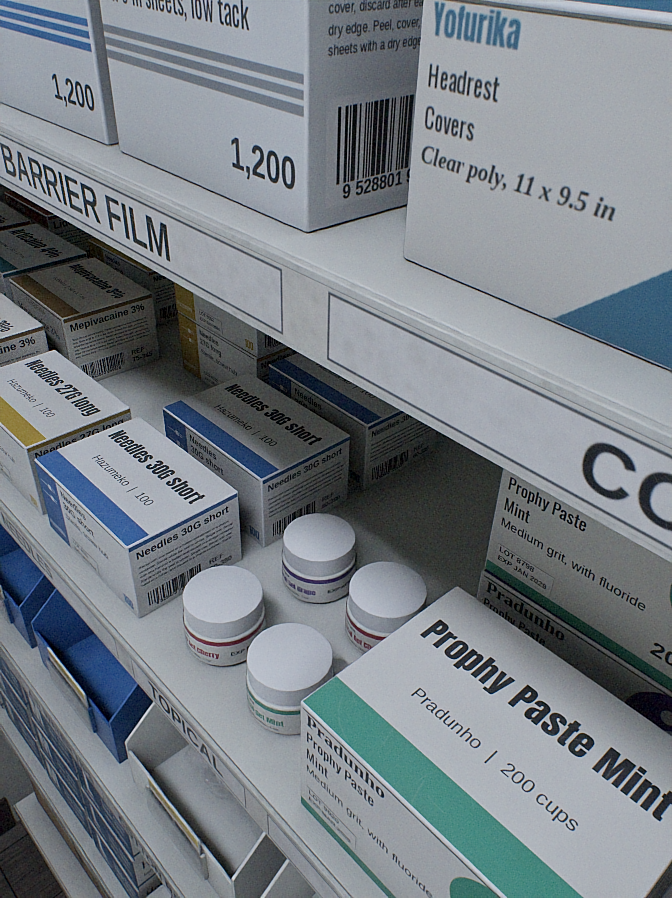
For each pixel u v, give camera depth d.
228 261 0.238
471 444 0.191
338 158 0.227
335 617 0.521
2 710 1.223
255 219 0.242
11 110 0.347
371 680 0.375
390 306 0.194
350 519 0.603
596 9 0.152
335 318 0.210
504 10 0.167
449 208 0.198
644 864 0.307
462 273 0.203
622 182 0.161
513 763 0.341
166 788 0.746
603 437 0.161
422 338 0.189
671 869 0.331
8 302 0.730
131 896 0.987
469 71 0.179
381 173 0.241
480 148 0.184
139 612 0.512
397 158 0.243
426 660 0.385
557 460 0.172
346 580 0.526
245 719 0.455
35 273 0.786
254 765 0.431
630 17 0.148
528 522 0.399
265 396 0.626
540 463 0.176
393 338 0.196
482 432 0.186
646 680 0.382
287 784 0.423
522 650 0.392
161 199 0.255
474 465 0.666
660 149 0.153
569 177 0.170
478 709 0.363
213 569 0.495
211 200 0.255
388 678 0.376
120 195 0.273
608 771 0.339
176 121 0.261
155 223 0.262
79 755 0.776
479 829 0.316
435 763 0.340
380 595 0.481
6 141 0.327
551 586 0.405
